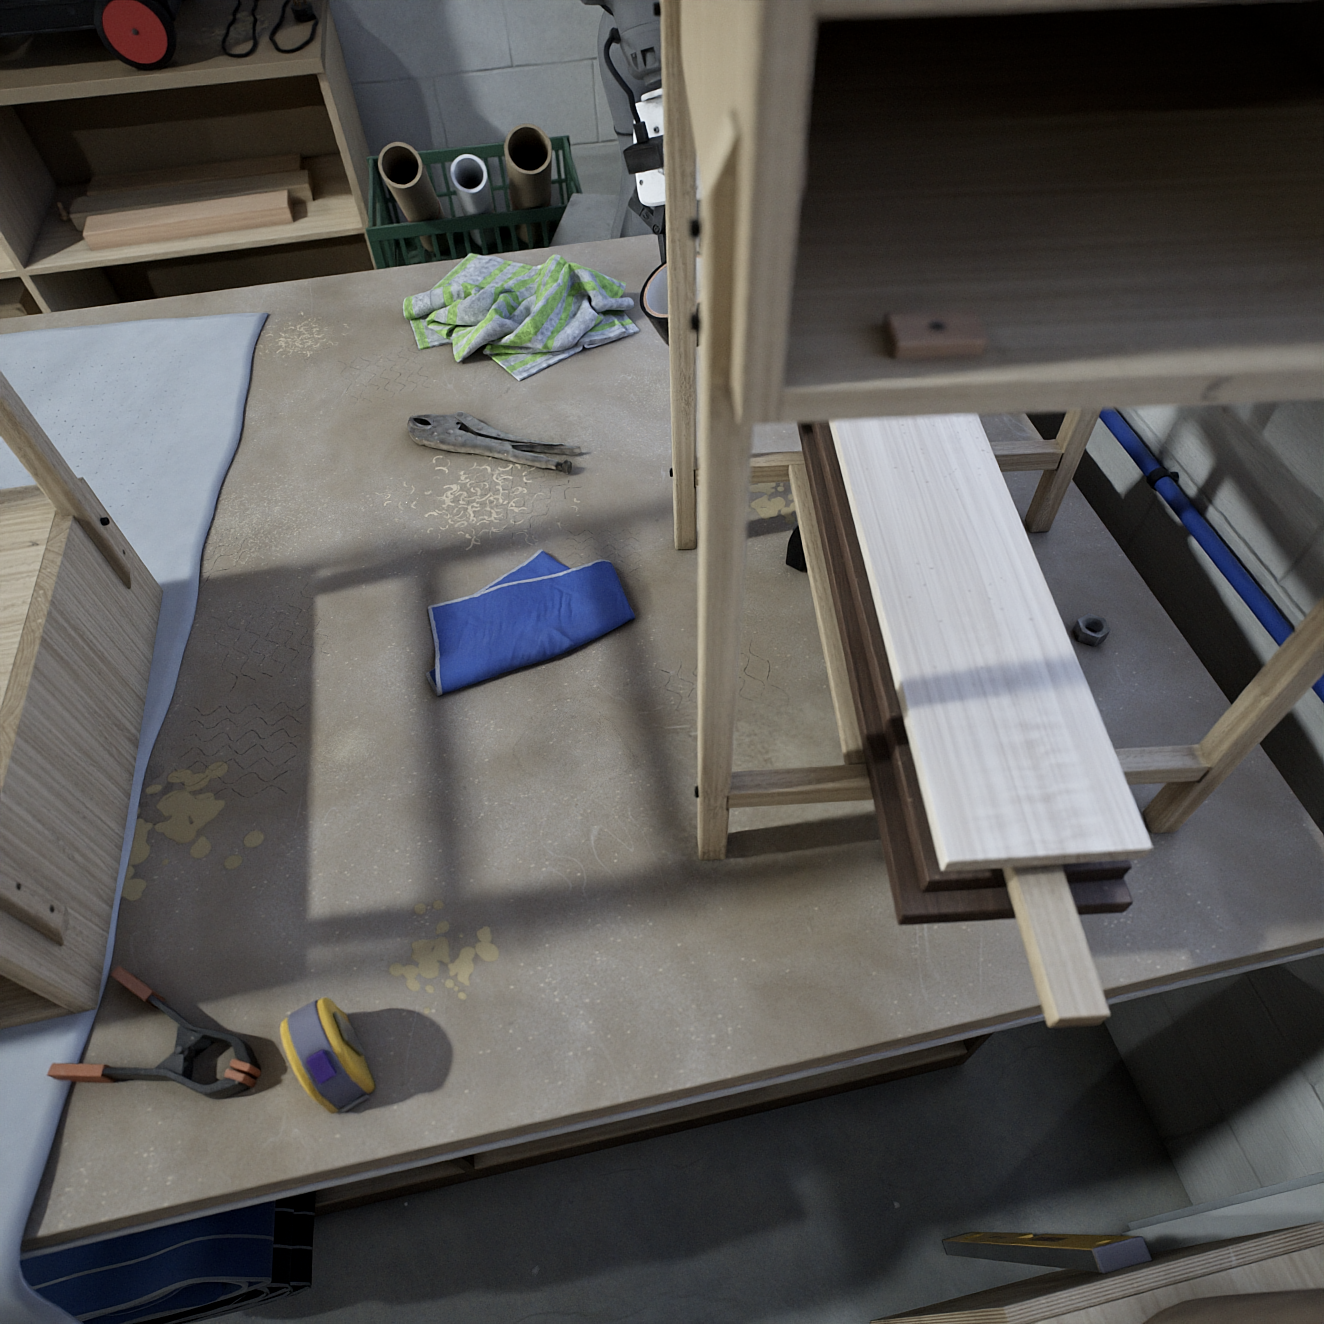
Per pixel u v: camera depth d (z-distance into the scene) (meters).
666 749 0.921
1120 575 1.051
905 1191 1.467
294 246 2.785
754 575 1.060
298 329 1.378
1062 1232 1.429
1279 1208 1.113
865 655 0.807
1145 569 1.277
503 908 0.824
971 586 0.752
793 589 1.046
